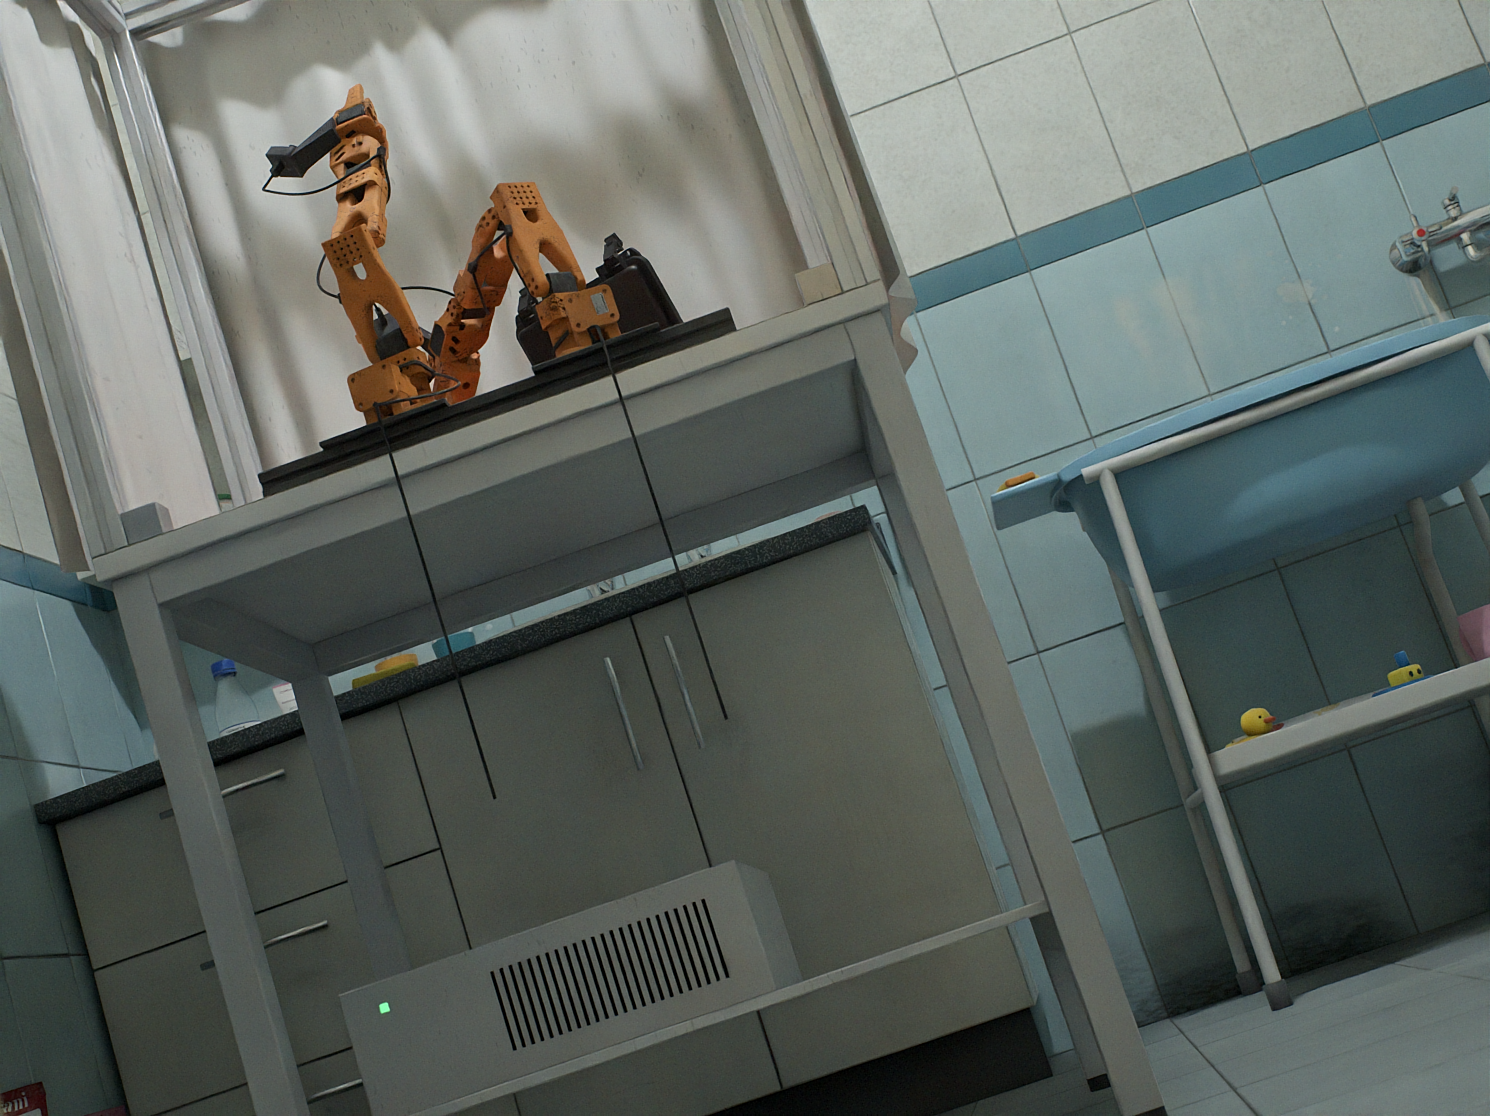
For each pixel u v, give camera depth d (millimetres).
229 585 2170
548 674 3101
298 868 3114
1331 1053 2082
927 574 2648
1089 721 3417
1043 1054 2971
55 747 3310
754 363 2131
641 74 2880
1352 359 2934
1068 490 3141
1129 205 3537
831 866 2996
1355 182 3486
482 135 2891
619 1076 2996
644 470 2064
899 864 2982
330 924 3094
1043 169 3569
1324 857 3329
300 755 3140
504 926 3054
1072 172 3561
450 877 3088
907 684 3019
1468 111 3475
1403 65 3503
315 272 2880
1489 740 3319
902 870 2980
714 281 2821
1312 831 3338
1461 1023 1967
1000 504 3095
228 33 2946
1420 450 2950
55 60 2731
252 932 2100
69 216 2545
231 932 2085
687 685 3067
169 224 2852
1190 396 3473
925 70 3627
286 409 2853
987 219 3571
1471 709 3330
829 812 3008
